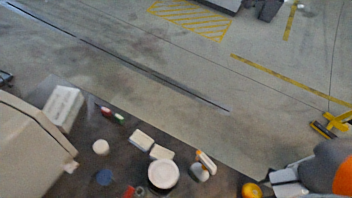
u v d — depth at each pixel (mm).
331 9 3609
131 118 1028
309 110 2366
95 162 894
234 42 2839
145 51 2526
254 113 2241
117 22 2740
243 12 3264
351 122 1931
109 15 2795
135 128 1002
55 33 2486
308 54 2914
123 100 2109
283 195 734
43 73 2156
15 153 557
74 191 823
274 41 2970
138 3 3026
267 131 2140
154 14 2935
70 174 854
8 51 2247
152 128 1014
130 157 924
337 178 608
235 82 2447
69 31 2535
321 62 2855
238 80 2471
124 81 2240
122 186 857
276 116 2258
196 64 2524
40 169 692
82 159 893
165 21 2886
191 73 2434
